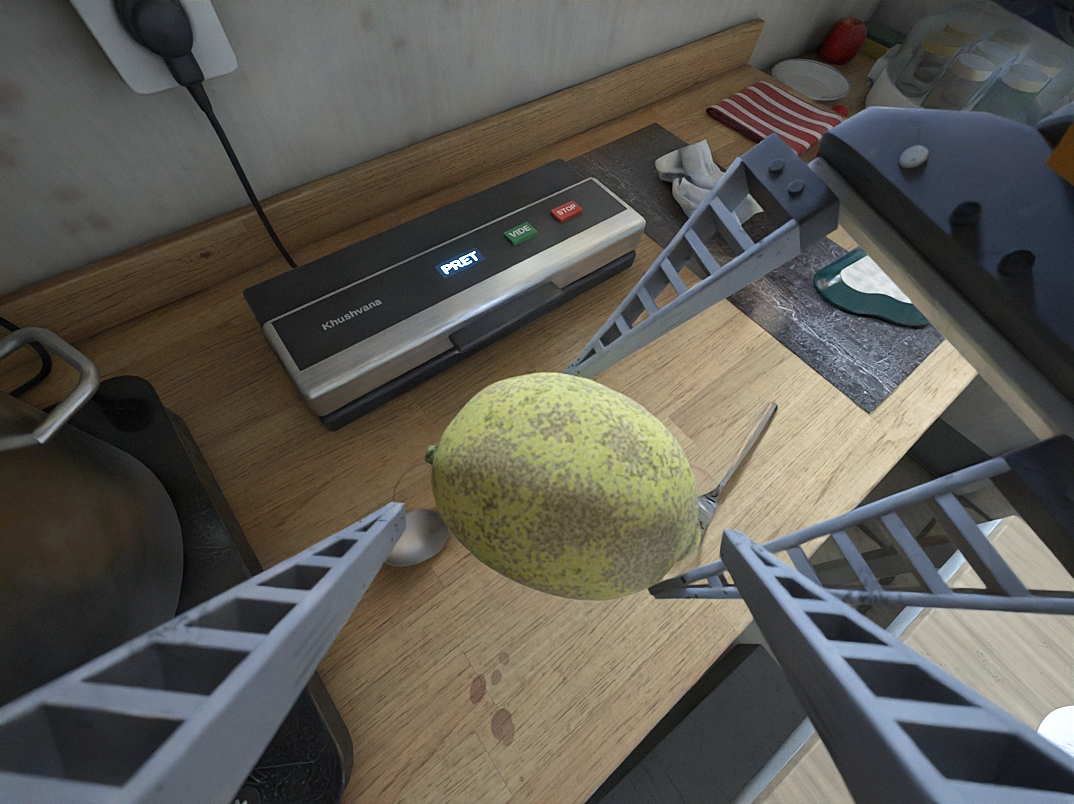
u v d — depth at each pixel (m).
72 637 0.201
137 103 0.349
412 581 0.341
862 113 0.125
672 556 0.131
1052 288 0.095
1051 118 0.100
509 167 0.598
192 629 0.071
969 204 0.103
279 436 0.393
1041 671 0.445
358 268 0.411
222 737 0.058
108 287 0.412
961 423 1.245
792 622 0.082
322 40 0.393
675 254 0.158
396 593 0.336
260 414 0.403
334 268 0.409
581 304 0.486
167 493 0.297
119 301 0.426
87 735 0.058
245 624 0.081
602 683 0.315
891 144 0.117
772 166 0.140
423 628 0.326
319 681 0.290
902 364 0.466
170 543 0.271
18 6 0.283
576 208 0.446
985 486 1.273
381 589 0.337
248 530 0.353
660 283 0.165
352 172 0.482
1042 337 0.095
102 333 0.436
